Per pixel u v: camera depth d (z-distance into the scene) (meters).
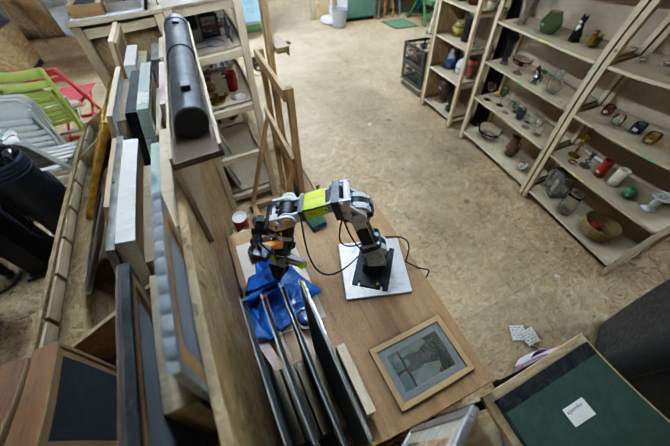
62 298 0.928
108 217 0.622
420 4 5.768
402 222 2.375
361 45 4.634
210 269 0.668
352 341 0.975
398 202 2.504
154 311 0.558
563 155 2.125
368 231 0.917
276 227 0.924
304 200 0.865
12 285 2.076
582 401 0.883
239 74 2.170
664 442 0.824
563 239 2.224
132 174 0.732
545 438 0.828
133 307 0.446
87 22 1.254
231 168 2.351
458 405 1.562
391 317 1.021
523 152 2.741
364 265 1.068
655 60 1.624
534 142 2.229
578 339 1.027
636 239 2.053
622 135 1.714
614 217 2.145
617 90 1.869
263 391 0.756
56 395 0.517
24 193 1.746
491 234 2.278
